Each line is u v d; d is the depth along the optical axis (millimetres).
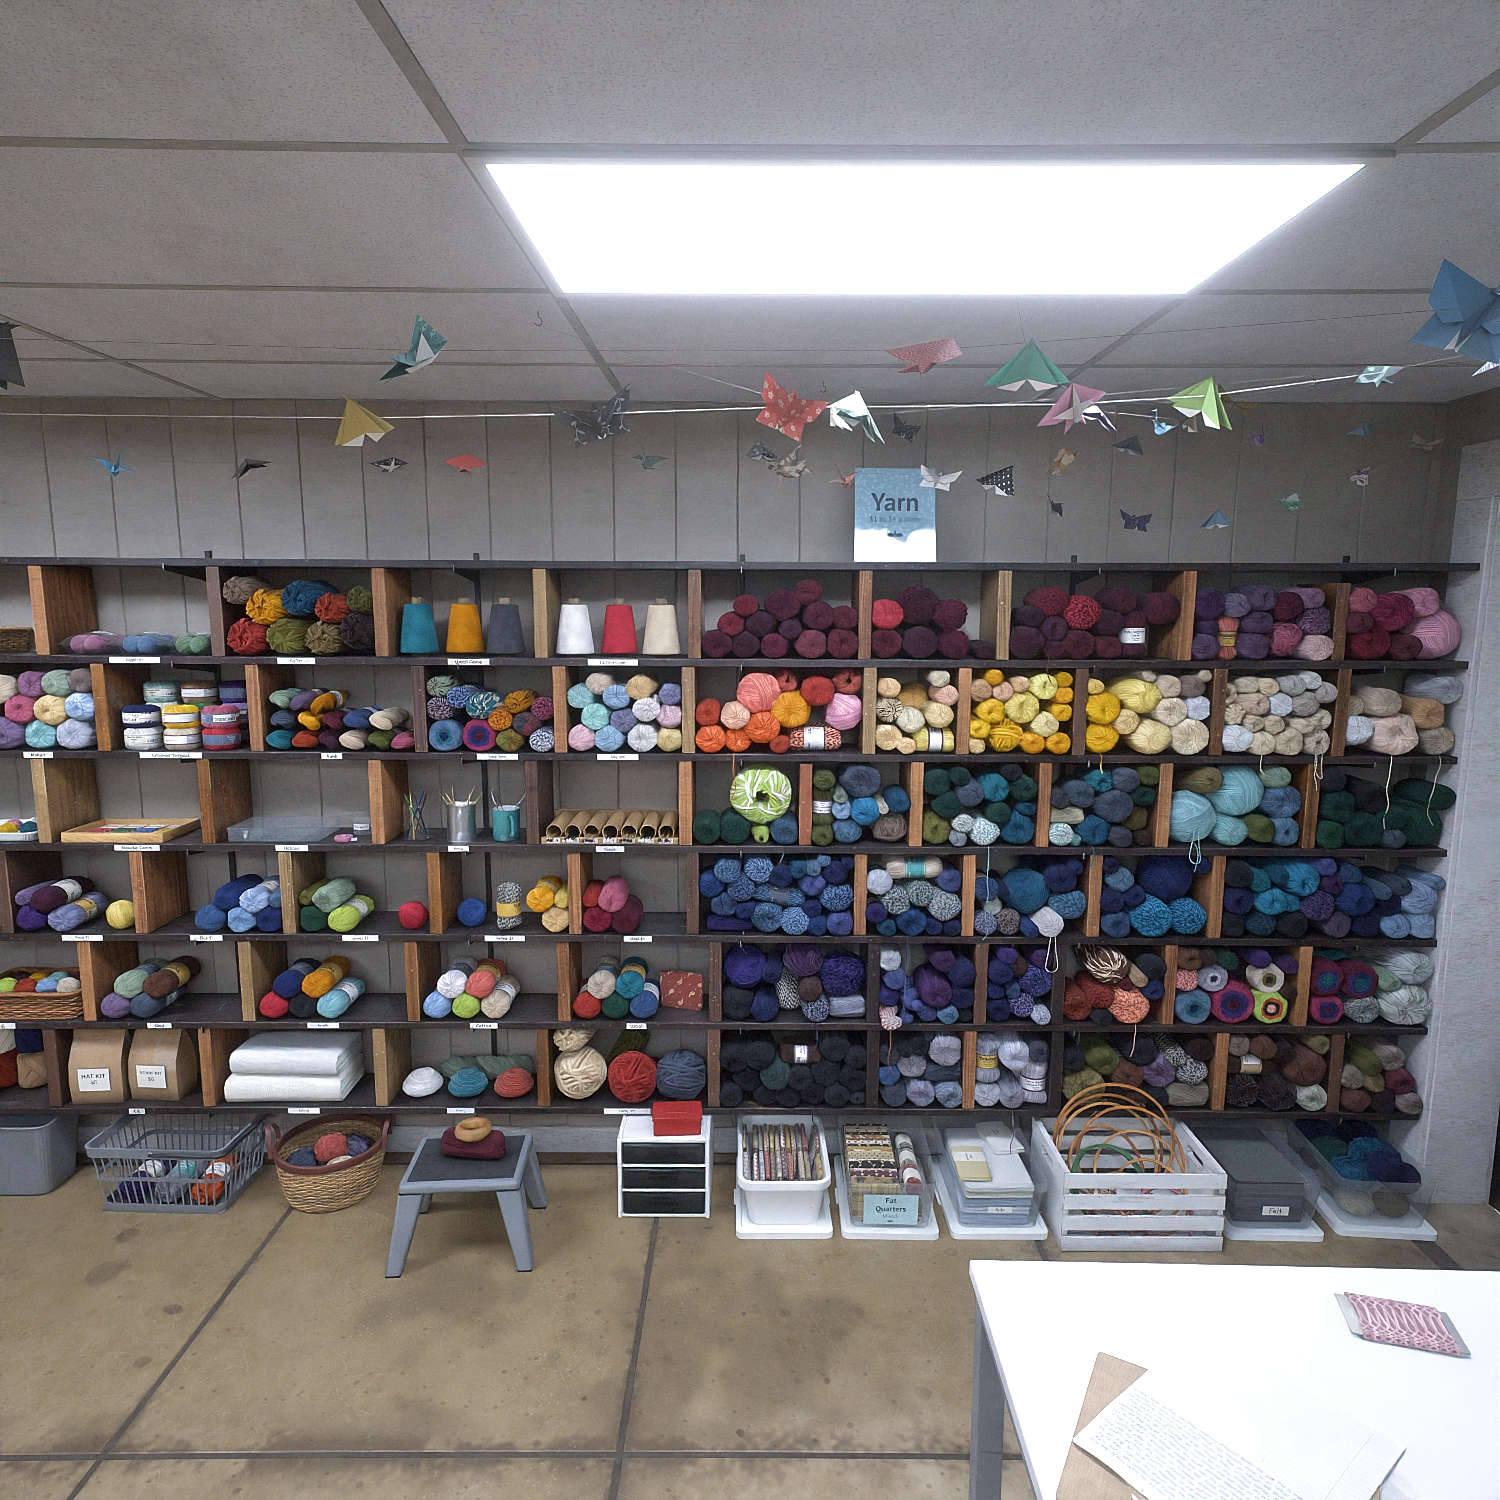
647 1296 2674
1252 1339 1472
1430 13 1017
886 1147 3097
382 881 3229
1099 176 1375
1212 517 2732
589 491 3042
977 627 3103
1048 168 1349
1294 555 3071
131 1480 2128
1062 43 1066
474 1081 3139
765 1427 2257
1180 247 1650
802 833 2967
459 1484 2113
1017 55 1089
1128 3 995
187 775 3177
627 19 1024
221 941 3260
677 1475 2135
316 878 3147
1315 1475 1242
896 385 2753
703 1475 2135
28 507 3053
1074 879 2976
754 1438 2227
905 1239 2911
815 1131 3185
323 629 2862
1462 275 1024
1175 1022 3070
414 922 3031
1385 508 3047
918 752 2964
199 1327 2567
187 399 3000
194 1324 2574
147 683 3028
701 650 2887
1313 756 2921
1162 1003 3041
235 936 3007
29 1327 2568
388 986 3282
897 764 3168
